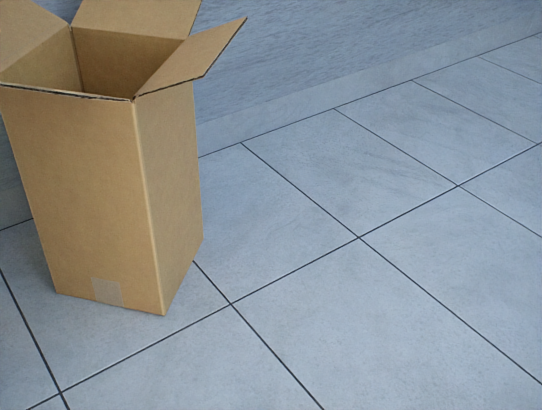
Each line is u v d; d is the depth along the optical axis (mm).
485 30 1769
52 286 1010
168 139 844
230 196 1222
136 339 923
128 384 857
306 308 980
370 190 1247
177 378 867
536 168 1323
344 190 1245
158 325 946
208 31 833
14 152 813
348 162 1331
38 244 1095
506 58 1802
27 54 808
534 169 1320
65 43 894
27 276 1029
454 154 1364
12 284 1013
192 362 890
